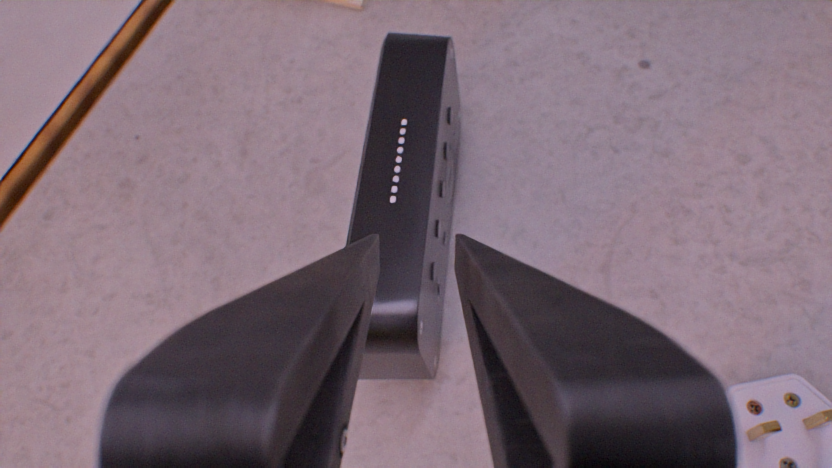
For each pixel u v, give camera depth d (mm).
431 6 409
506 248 324
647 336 85
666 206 322
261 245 345
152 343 328
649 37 373
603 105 355
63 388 323
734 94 347
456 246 143
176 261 348
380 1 418
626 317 92
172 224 360
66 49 439
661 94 353
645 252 312
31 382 327
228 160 375
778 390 255
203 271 343
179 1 445
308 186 358
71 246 363
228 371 76
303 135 376
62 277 354
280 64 404
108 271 351
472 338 128
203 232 354
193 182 371
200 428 70
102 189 378
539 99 364
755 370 280
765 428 233
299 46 409
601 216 325
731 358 284
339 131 373
